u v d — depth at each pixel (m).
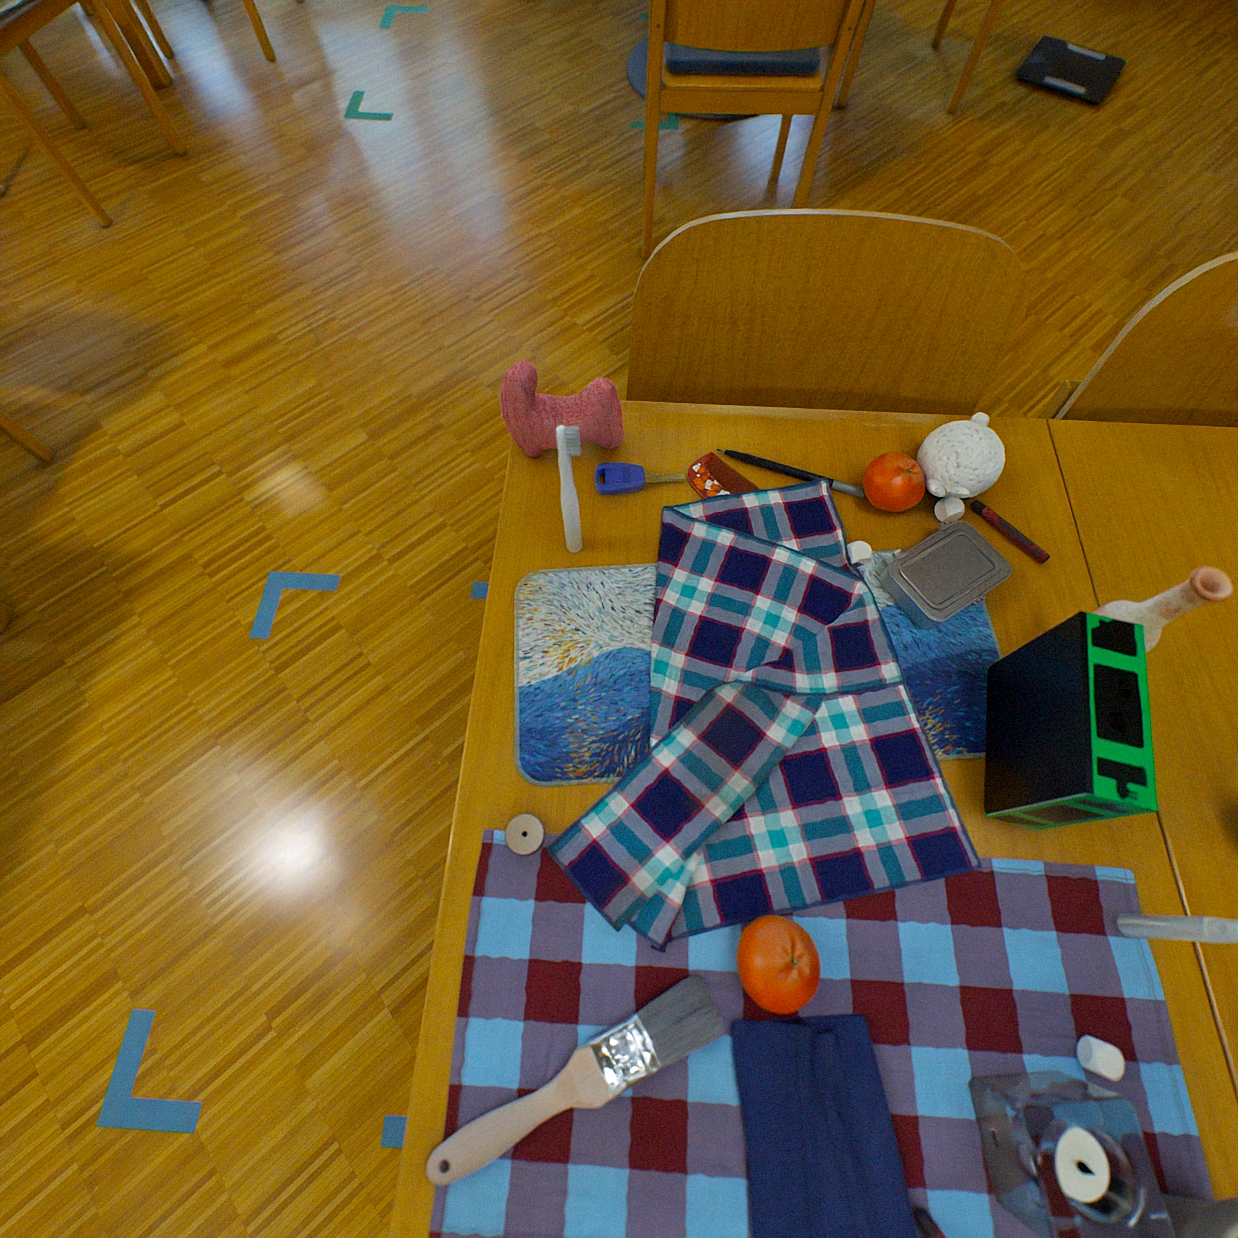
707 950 0.520
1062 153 2.142
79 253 1.932
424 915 1.191
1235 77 2.328
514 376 0.607
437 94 2.276
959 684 0.613
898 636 0.633
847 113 2.233
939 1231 0.441
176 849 1.237
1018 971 0.515
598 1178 0.460
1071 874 0.544
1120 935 0.525
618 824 0.559
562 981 0.511
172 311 1.833
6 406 1.688
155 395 1.704
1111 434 0.739
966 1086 0.483
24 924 1.183
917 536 0.682
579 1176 0.461
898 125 2.205
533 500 0.700
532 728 0.594
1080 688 0.472
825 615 0.640
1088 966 0.516
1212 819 0.564
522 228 1.982
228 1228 1.007
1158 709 0.605
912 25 2.470
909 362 0.799
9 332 1.798
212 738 1.326
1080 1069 0.487
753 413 0.750
